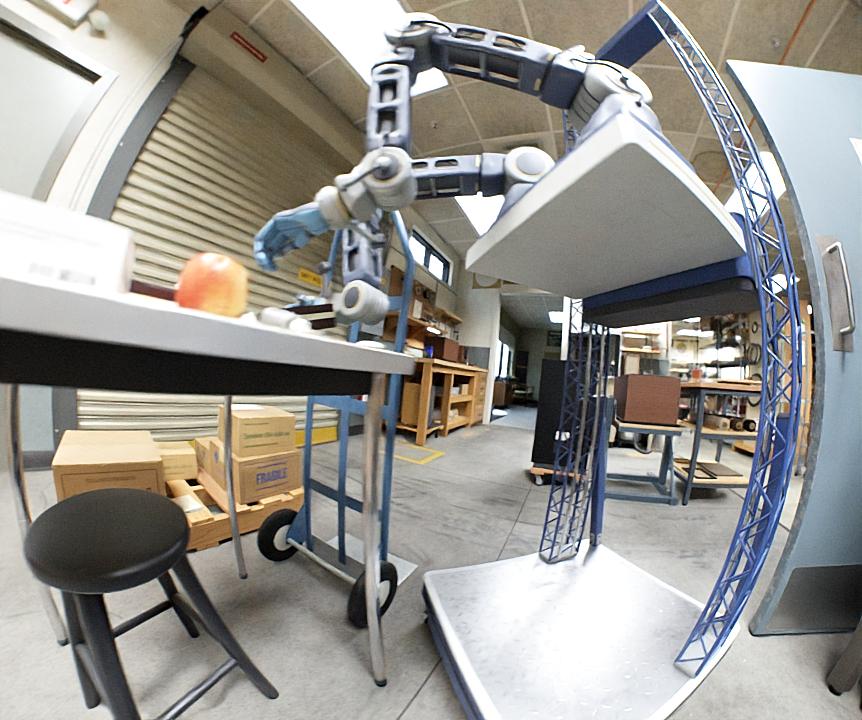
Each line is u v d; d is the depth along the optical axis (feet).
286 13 2.405
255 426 3.034
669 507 4.494
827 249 1.146
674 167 0.714
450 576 2.040
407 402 9.671
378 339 9.742
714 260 1.159
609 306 2.025
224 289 0.666
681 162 0.747
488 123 6.004
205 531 2.088
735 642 1.065
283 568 2.264
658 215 0.965
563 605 1.667
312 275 6.643
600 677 0.919
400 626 1.867
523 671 1.055
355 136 6.012
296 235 1.180
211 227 3.993
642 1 1.867
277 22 2.546
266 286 5.469
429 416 9.947
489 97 5.125
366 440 1.285
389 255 9.835
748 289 1.033
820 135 0.976
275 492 3.188
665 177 0.737
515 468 7.233
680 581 2.259
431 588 1.858
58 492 0.776
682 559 2.707
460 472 6.573
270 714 0.673
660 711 0.558
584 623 1.436
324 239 6.839
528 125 5.876
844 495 0.891
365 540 1.257
